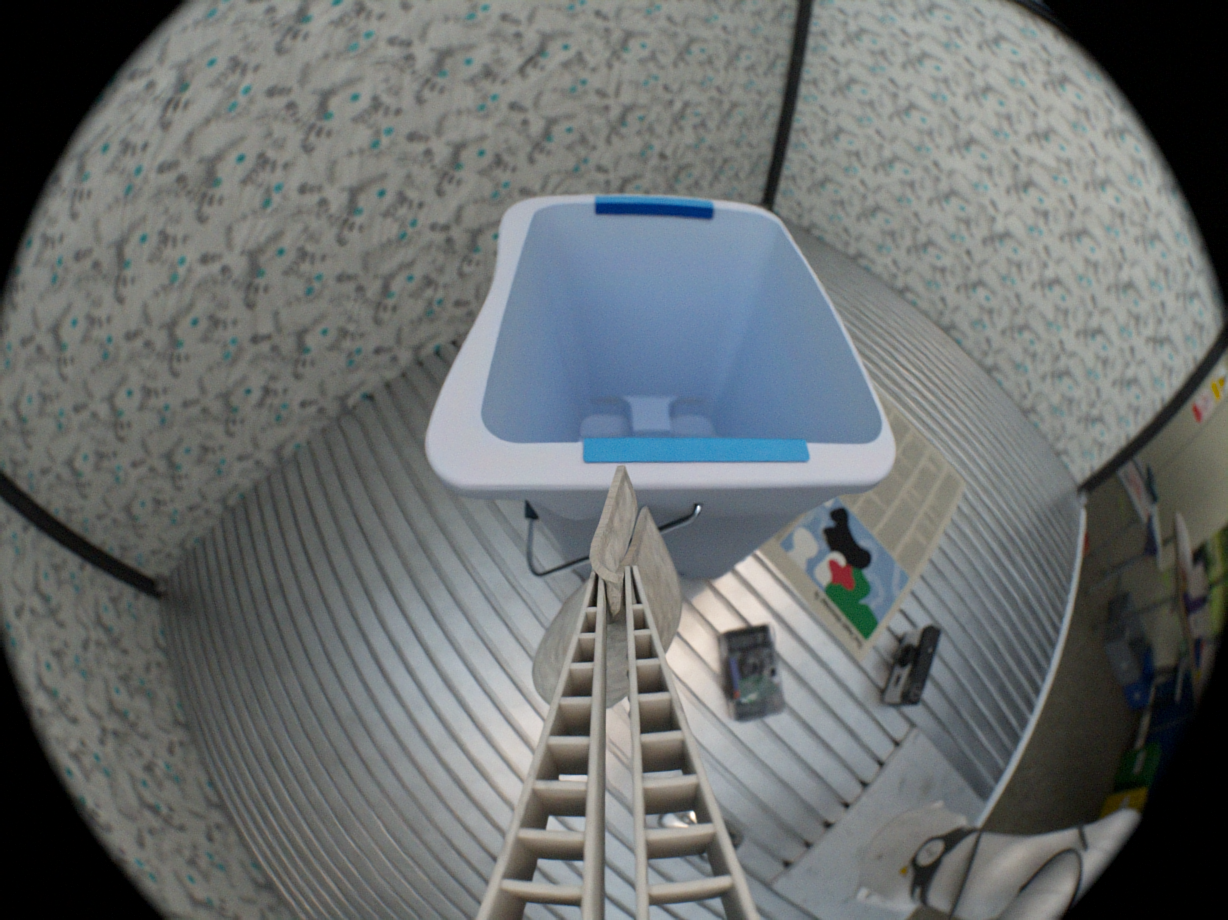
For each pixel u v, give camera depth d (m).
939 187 0.566
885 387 0.681
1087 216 0.252
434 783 0.371
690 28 0.427
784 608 0.489
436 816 0.346
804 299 0.311
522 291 0.305
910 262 0.775
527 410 0.318
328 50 0.193
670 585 0.198
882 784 0.339
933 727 0.380
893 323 0.787
